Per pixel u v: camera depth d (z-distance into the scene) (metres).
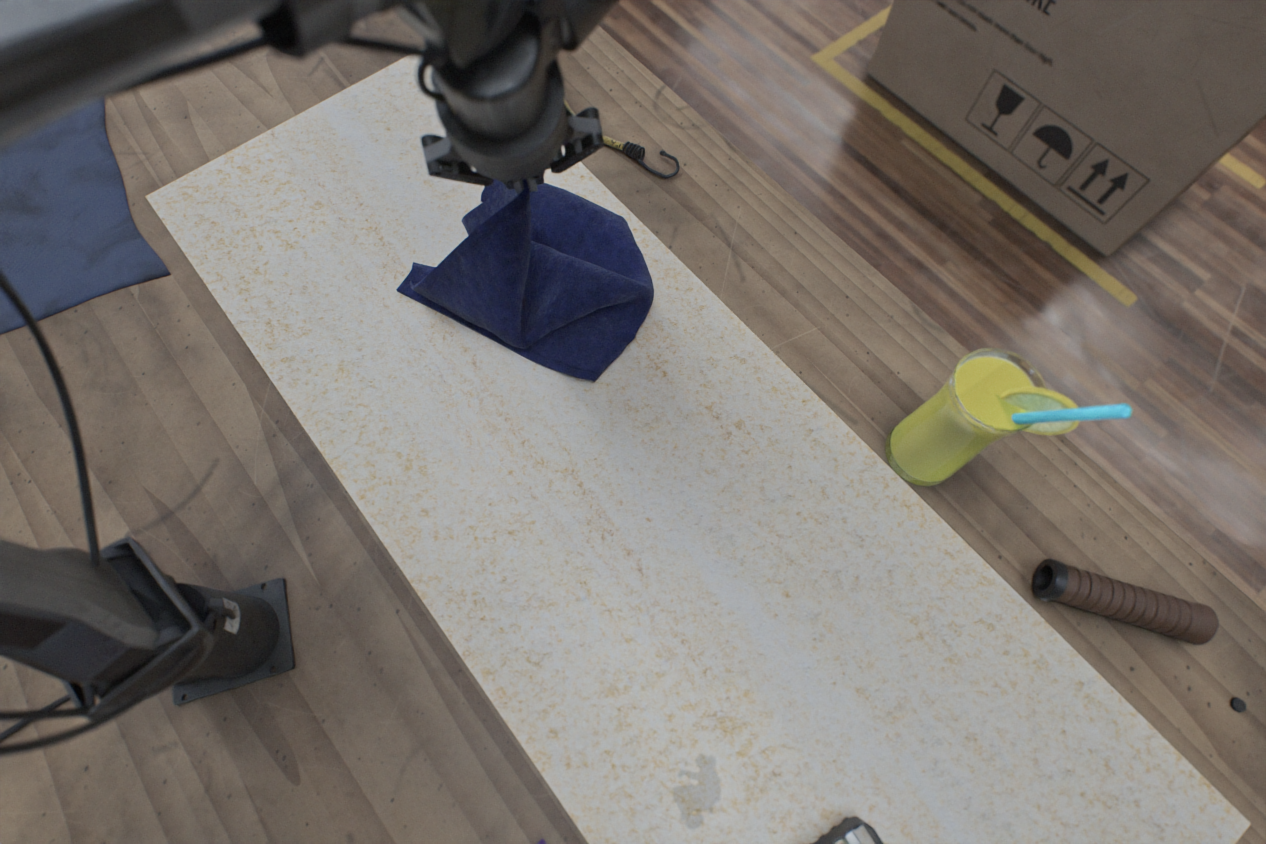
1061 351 1.574
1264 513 1.428
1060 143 1.587
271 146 0.691
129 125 0.703
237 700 0.495
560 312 0.574
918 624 0.513
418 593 0.522
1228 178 1.763
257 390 0.589
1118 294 1.631
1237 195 1.742
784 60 1.926
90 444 0.571
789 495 0.551
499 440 0.570
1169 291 1.634
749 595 0.521
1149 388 1.538
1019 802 0.468
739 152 0.687
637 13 2.000
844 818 0.463
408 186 0.671
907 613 0.516
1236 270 1.656
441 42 0.264
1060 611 0.517
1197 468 1.466
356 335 0.608
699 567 0.529
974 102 1.698
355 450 0.567
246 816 0.467
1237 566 1.387
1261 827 0.463
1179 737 0.484
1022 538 0.538
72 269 0.635
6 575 0.289
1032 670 0.500
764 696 0.494
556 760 0.479
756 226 0.653
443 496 0.551
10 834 0.464
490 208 0.572
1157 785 0.472
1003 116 1.659
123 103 0.715
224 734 0.487
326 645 0.509
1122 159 1.498
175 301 0.623
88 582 0.346
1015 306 1.620
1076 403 1.524
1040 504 0.549
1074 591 0.493
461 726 0.488
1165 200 1.479
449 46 0.261
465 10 0.255
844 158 1.791
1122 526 0.542
